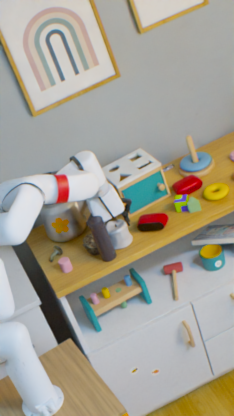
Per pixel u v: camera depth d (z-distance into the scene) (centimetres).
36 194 192.4
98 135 254.5
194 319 255.8
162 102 253.7
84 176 208.7
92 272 234.0
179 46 243.5
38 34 227.5
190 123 261.1
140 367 261.2
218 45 246.8
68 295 280.0
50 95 240.1
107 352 253.1
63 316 287.0
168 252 276.4
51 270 242.9
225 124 265.0
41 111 241.8
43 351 244.3
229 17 241.9
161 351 259.7
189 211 237.3
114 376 260.1
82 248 245.5
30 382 205.0
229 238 255.0
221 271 257.6
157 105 253.8
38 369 205.2
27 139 248.4
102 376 258.6
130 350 255.5
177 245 277.5
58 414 211.5
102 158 259.8
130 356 257.0
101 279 279.6
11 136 246.3
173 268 264.1
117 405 205.5
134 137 258.5
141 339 254.1
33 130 247.1
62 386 219.2
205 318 256.9
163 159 266.4
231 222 275.4
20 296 235.5
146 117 255.3
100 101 247.6
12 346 196.1
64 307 240.4
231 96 259.2
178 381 270.3
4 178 254.1
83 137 253.4
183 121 259.9
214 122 263.4
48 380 210.5
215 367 271.7
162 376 266.6
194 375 270.9
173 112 256.9
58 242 253.3
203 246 261.4
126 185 241.1
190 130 262.7
